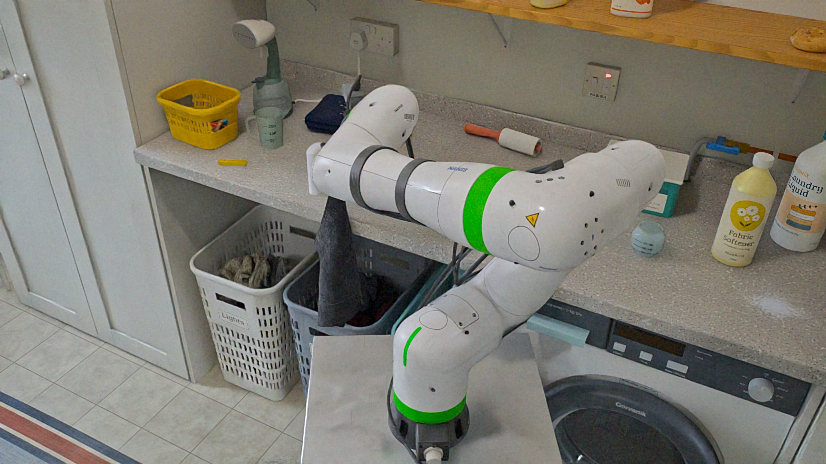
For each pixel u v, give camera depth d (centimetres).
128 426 228.0
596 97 185.2
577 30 181.4
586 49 182.7
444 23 197.9
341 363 148.7
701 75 172.6
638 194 98.5
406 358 120.8
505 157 191.2
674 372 149.6
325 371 146.7
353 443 131.9
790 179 154.0
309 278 216.5
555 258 89.4
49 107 203.8
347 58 219.3
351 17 211.2
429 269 216.8
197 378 243.4
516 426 135.8
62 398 237.1
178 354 237.6
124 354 254.4
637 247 158.1
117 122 191.2
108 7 172.2
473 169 99.6
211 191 222.3
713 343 135.8
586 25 152.4
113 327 251.3
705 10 158.9
